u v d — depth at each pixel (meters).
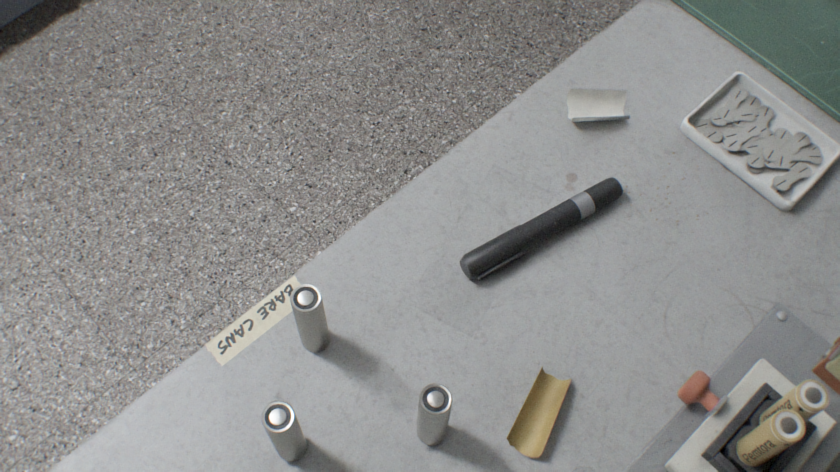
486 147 0.612
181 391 0.522
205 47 1.808
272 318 0.546
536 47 1.822
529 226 0.563
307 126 1.714
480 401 0.523
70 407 1.430
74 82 1.760
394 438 0.511
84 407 1.431
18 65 1.781
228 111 1.728
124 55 1.796
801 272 0.569
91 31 1.827
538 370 0.533
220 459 0.503
